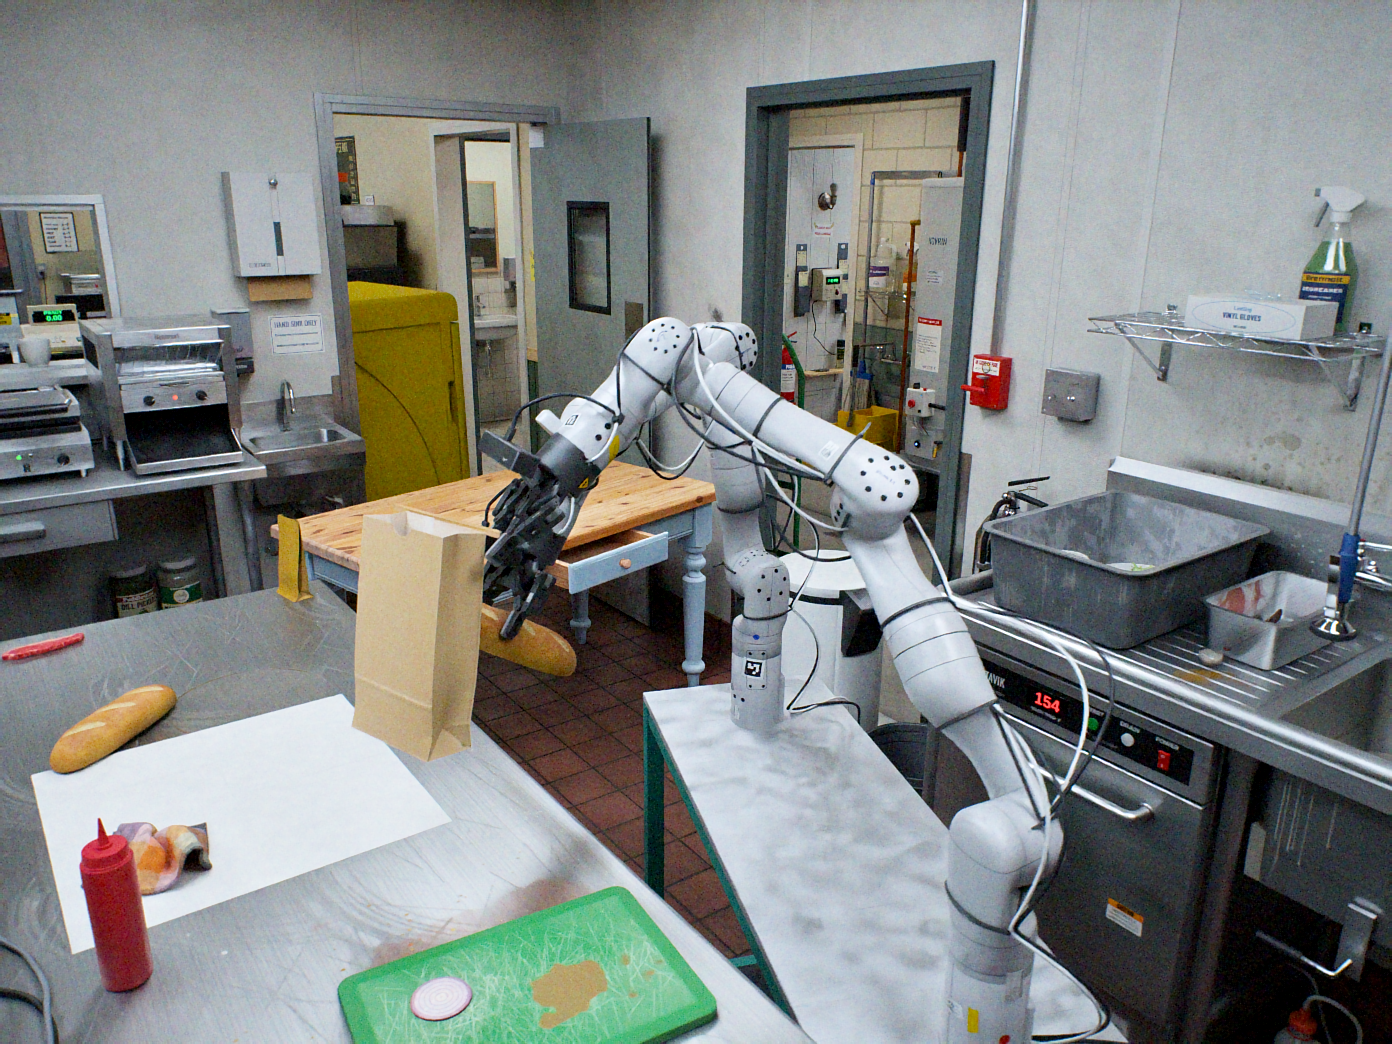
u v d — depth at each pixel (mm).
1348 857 1720
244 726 1756
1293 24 2145
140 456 3284
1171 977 1986
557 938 1247
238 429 3448
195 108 3659
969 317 2921
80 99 3459
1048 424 2785
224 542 4081
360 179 6585
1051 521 2396
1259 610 2201
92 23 3427
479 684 3917
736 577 1880
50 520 3048
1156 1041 2060
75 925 1280
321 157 3929
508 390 8381
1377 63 2037
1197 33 2303
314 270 3916
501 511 1301
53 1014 1143
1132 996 2066
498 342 8227
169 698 1789
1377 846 1679
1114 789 2017
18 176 3412
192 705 1826
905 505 1228
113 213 3593
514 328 7888
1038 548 2153
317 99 3871
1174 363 2474
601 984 1175
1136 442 2588
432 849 1435
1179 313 2444
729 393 1275
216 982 1191
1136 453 2593
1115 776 2010
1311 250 2190
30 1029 1122
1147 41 2395
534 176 4506
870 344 5983
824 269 7575
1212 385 2409
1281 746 1713
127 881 1151
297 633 2125
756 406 1270
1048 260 2701
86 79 3455
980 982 1131
